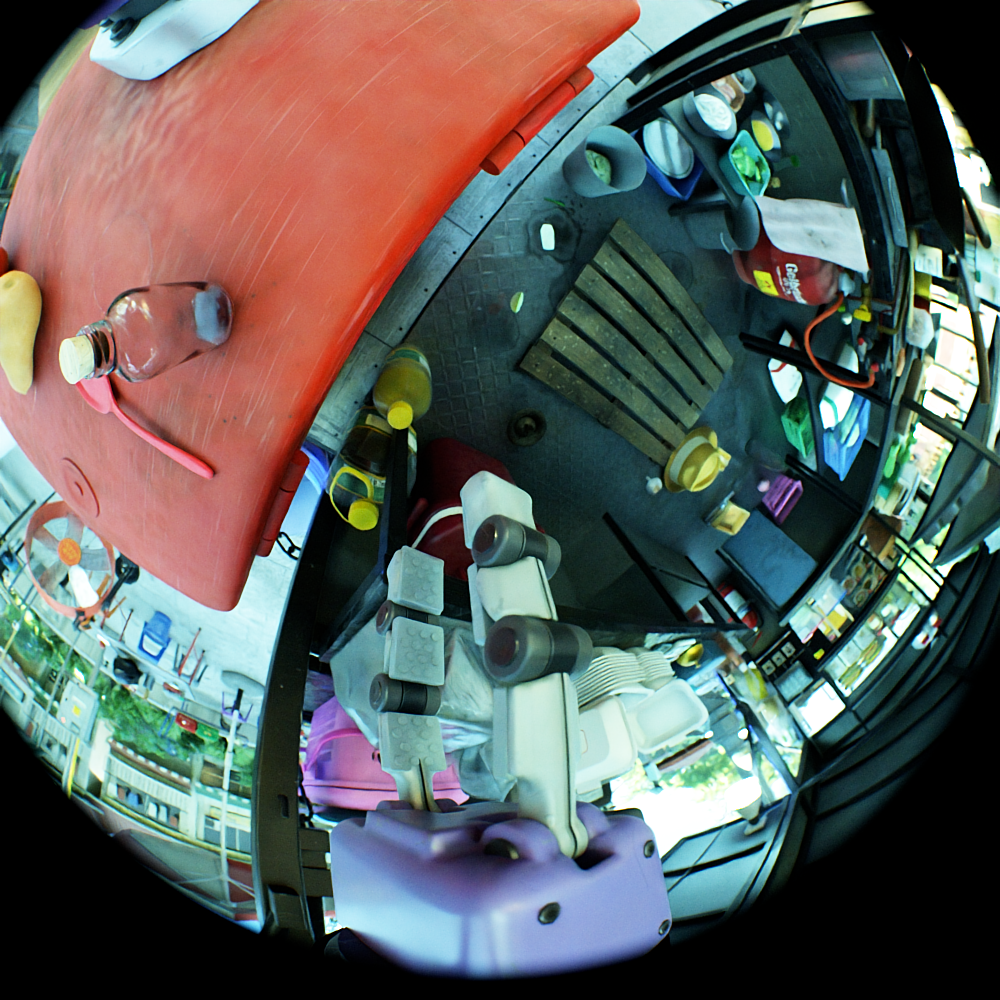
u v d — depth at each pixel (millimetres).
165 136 74
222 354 142
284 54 75
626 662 384
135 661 870
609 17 88
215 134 88
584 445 914
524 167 586
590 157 560
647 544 1083
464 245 641
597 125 555
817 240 291
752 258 662
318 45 79
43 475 111
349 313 156
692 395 895
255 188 112
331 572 494
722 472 1147
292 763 155
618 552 921
